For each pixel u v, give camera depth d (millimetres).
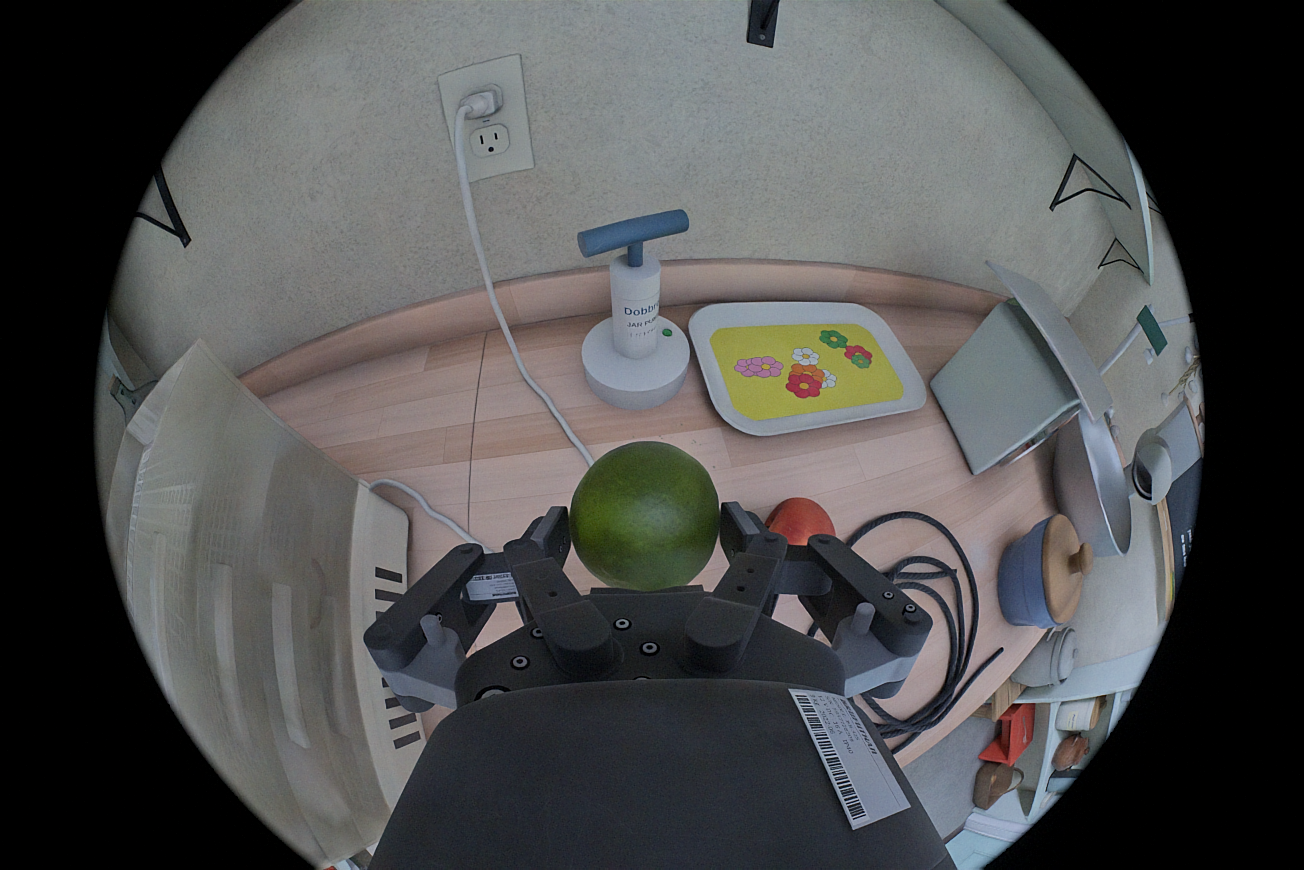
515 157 222
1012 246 324
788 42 145
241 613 59
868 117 203
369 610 164
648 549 123
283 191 143
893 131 211
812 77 175
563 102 191
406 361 359
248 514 83
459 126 136
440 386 340
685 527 127
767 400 335
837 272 380
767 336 380
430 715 176
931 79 135
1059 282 383
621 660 59
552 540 123
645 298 254
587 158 244
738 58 166
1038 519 257
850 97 186
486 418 321
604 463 145
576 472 296
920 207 296
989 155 193
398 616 62
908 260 380
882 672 53
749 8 118
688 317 395
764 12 119
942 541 259
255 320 237
